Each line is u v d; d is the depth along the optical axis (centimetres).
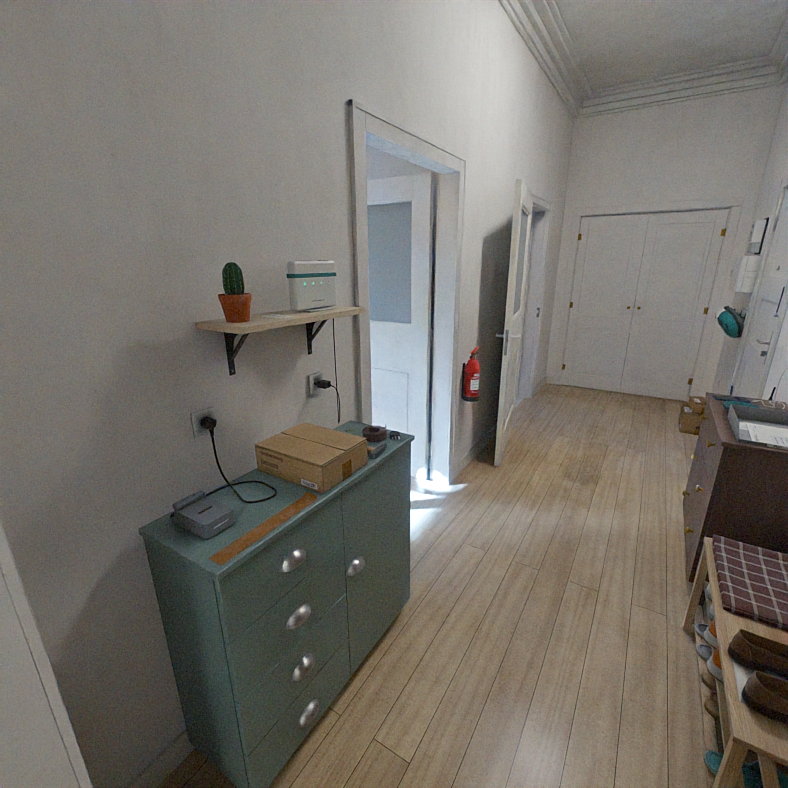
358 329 183.1
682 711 152.1
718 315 378.6
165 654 127.5
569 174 485.1
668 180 439.2
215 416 128.3
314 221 152.1
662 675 165.4
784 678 114.8
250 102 122.6
